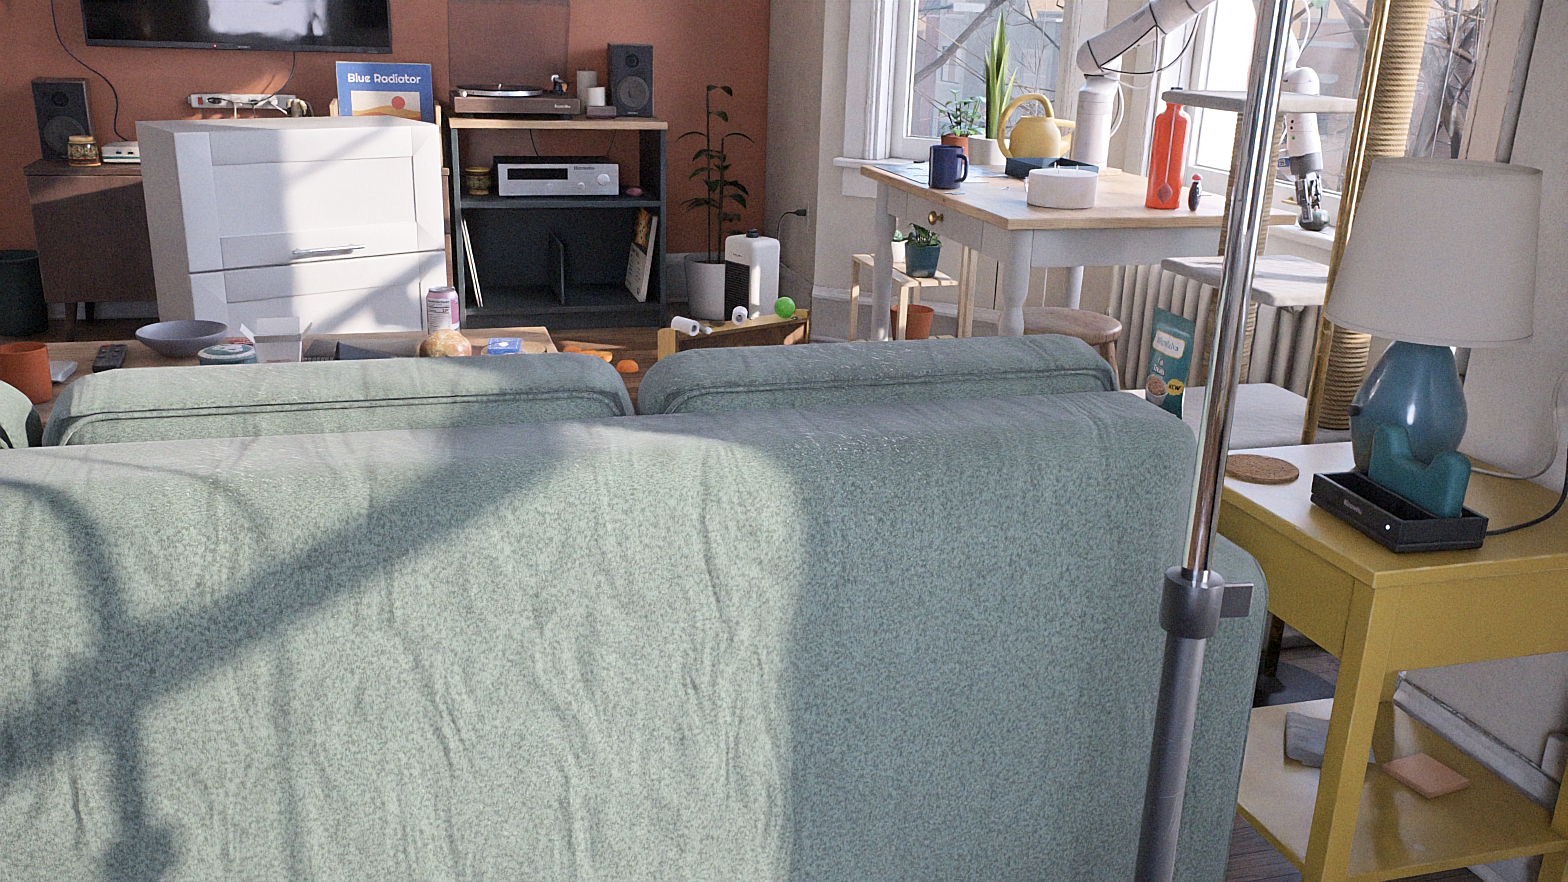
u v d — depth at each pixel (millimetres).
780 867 1358
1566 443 1737
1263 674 2362
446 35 4799
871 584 1282
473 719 1219
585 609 1211
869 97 4452
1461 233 1582
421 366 1281
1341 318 1694
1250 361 3309
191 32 4508
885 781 1362
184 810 1163
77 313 4737
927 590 1304
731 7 5048
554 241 4916
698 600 1237
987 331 4481
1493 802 1764
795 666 1292
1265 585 1445
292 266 3874
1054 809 1443
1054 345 1454
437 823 1239
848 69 4465
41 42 4461
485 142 4951
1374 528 1529
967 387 1399
